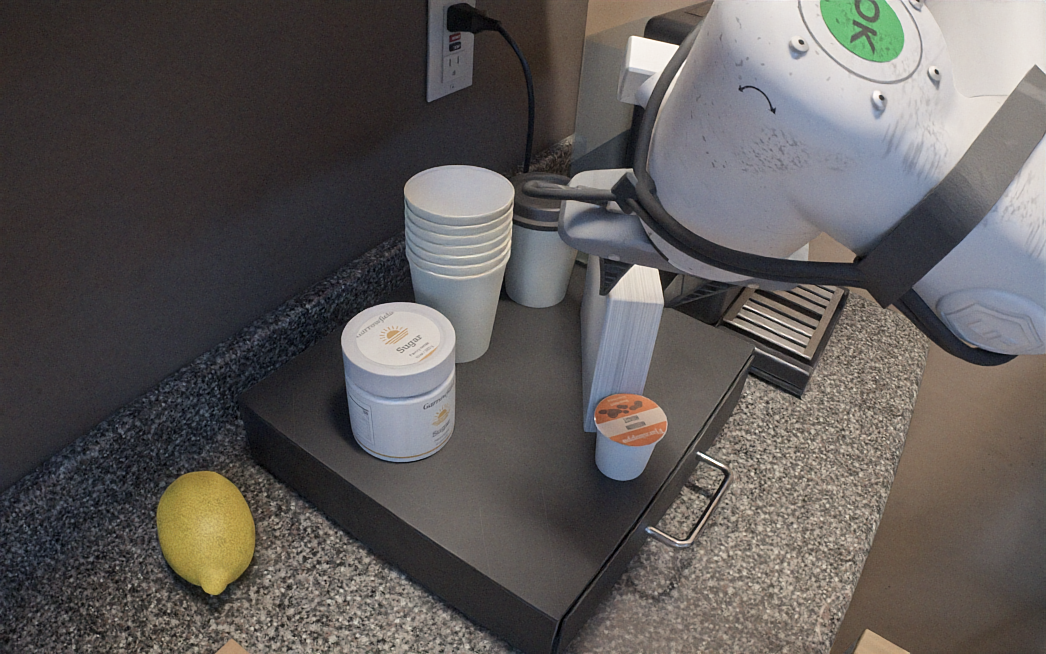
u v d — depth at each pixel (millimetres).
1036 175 151
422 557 471
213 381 575
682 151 219
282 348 634
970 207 151
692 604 495
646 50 321
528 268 616
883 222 174
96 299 468
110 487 514
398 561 500
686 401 560
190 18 436
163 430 545
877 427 646
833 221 189
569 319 636
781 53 157
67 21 358
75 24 364
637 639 472
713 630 477
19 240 394
